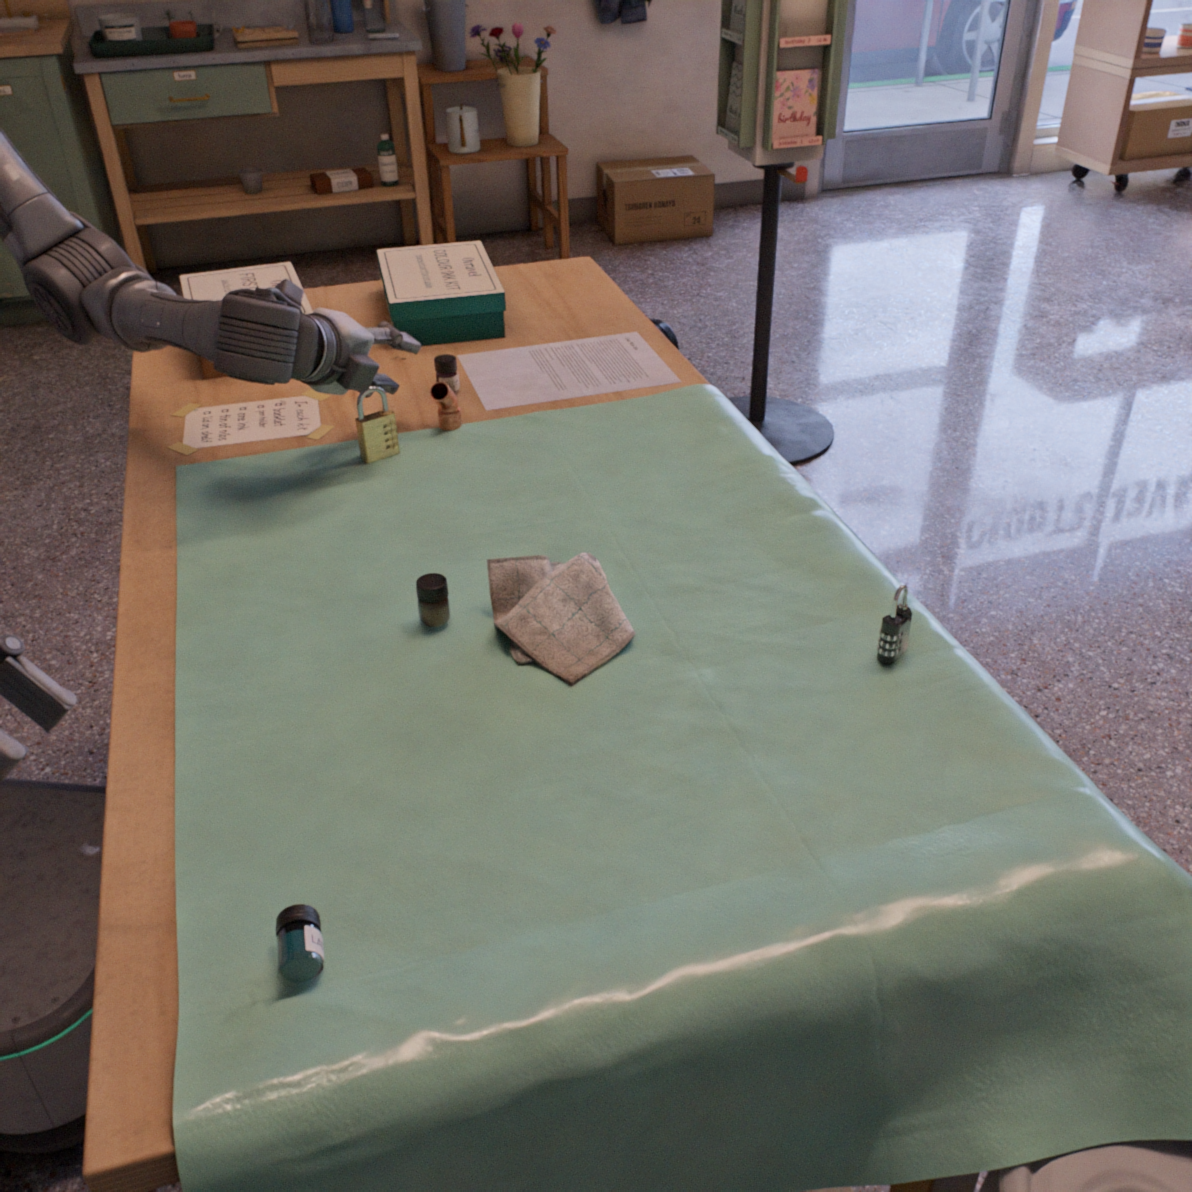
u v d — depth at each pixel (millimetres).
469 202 4624
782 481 1170
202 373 1434
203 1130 610
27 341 3822
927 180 5223
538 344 1494
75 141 3659
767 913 718
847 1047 700
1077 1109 735
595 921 721
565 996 669
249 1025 662
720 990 677
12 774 2105
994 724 859
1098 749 2113
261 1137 613
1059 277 4166
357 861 767
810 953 695
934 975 705
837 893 729
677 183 4477
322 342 1113
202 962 701
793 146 2659
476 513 1139
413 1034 651
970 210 4851
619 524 1116
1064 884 735
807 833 779
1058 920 726
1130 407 3280
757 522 1113
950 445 3107
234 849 777
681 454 1234
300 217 4465
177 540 1106
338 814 803
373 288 1676
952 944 709
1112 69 4752
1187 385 3395
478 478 1198
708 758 843
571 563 965
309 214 4469
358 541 1098
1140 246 4433
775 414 3223
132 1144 608
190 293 1491
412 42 3780
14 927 1484
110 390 3489
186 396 1379
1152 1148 731
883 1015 699
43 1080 1392
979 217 4769
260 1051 645
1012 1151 722
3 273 3799
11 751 621
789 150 2700
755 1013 679
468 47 4320
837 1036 696
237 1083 629
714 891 739
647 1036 664
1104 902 734
